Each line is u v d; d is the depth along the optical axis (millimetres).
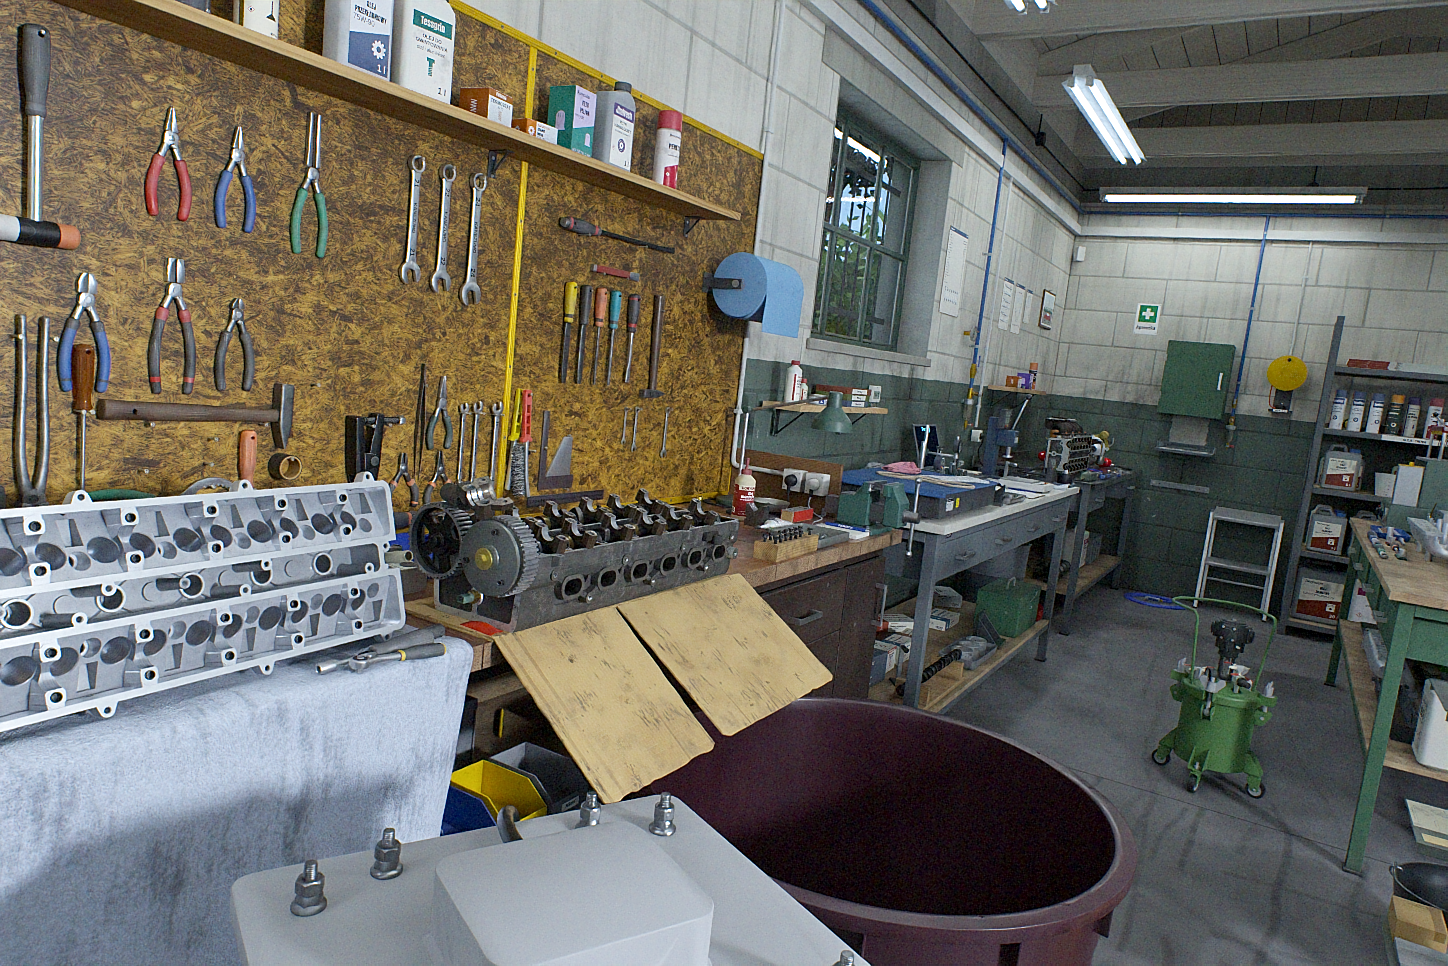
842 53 3420
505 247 2149
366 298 1857
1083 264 6961
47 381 1397
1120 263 6832
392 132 1848
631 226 2522
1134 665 4913
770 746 2163
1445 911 2247
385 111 1801
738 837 2148
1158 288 6713
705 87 2742
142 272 1499
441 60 1791
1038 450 6920
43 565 953
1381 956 2441
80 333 1438
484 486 1433
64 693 959
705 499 3039
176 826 1025
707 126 2741
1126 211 6792
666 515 1806
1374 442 6113
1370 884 2821
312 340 1772
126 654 1040
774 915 847
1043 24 4373
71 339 1417
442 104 1756
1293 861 2914
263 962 714
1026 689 4318
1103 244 6883
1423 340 5952
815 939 818
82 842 945
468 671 1370
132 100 1448
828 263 3975
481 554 1386
